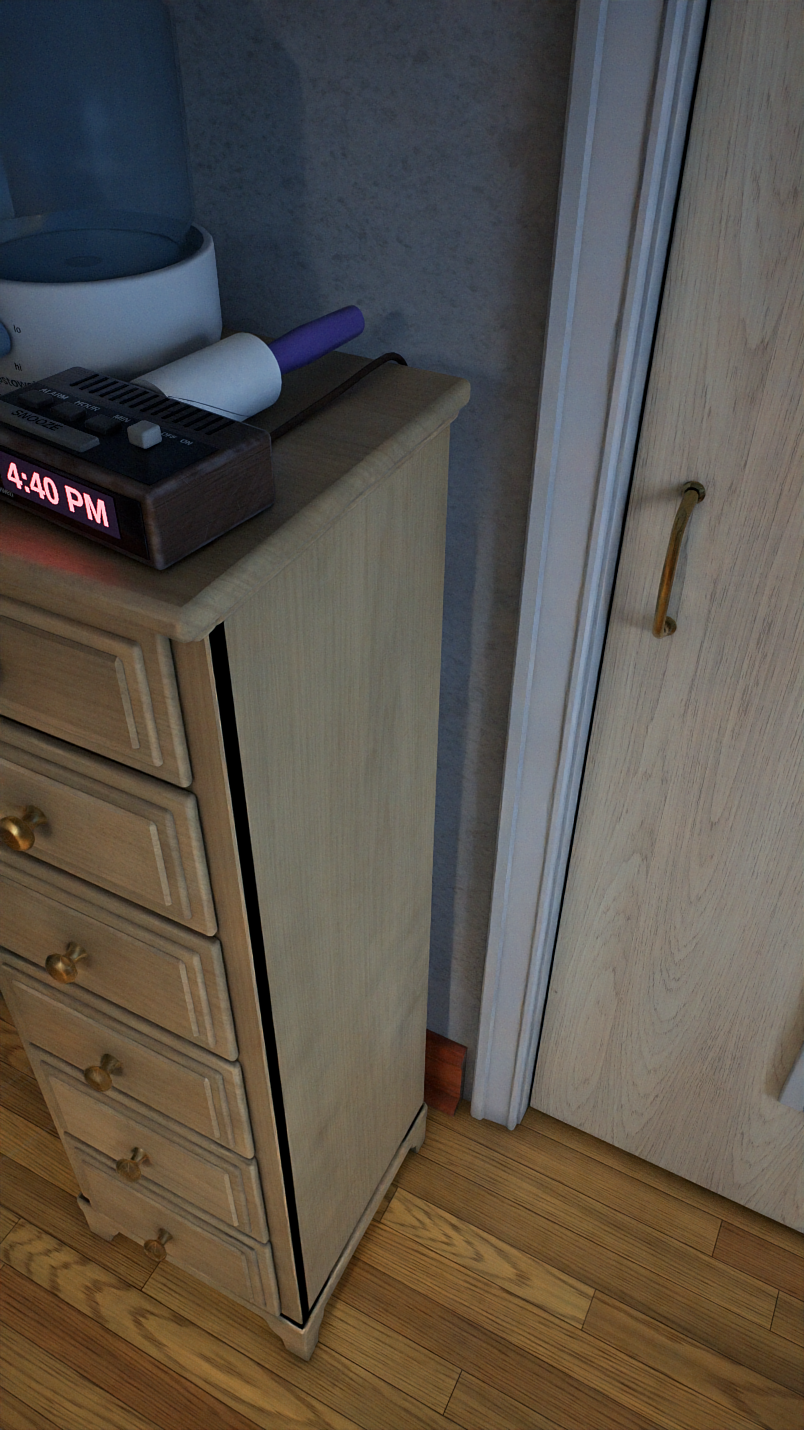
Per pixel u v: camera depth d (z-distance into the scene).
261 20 0.809
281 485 0.665
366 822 0.943
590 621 0.978
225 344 0.707
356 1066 1.148
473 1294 1.398
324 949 0.946
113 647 0.631
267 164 0.875
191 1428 1.276
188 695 0.650
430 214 0.835
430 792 1.086
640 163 0.732
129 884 0.787
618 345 0.812
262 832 0.757
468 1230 1.463
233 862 0.738
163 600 0.563
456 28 0.748
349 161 0.841
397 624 0.866
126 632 0.624
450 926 1.374
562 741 1.076
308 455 0.698
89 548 0.603
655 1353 1.346
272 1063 0.916
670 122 0.719
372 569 0.788
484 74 0.757
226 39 0.830
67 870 0.841
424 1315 1.378
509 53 0.741
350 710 0.833
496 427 0.918
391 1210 1.483
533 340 0.856
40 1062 1.127
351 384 0.772
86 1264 1.421
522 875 1.227
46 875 0.864
